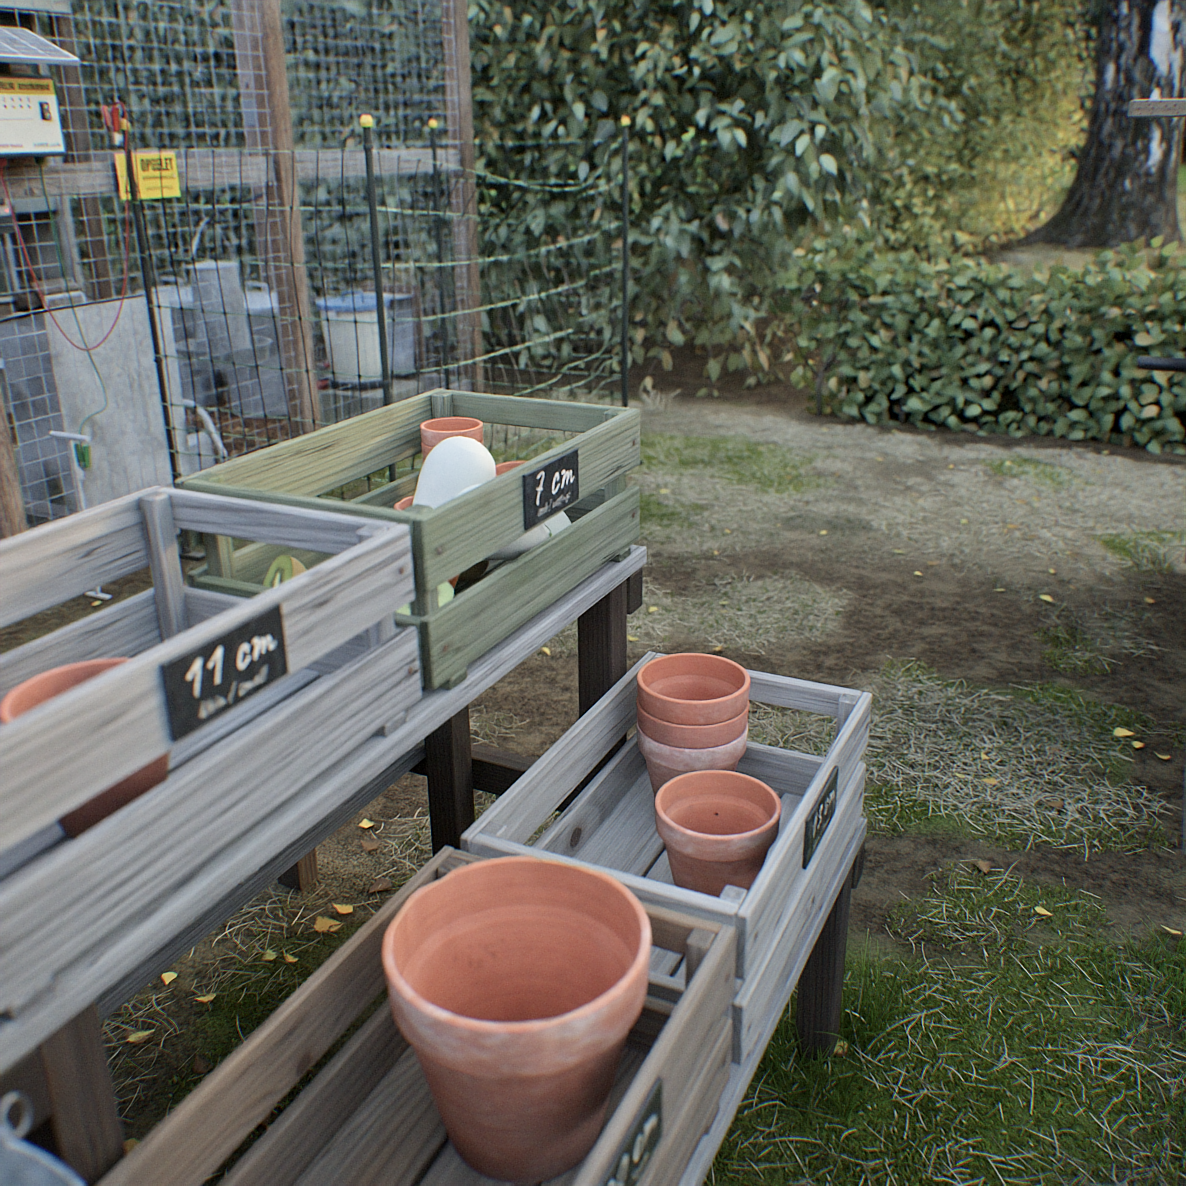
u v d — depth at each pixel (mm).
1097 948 1610
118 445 3083
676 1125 859
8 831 629
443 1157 900
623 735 1423
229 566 1105
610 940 930
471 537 1025
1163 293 3928
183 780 747
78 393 2944
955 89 8666
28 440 2997
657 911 948
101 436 3029
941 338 4228
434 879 1009
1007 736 2160
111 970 710
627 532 1339
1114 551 3007
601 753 1303
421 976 909
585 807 1284
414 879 991
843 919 1348
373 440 1313
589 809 1295
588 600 1259
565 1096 826
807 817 1085
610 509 1286
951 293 4196
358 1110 944
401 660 958
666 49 4650
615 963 922
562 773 1213
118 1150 744
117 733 689
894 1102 1355
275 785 832
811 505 3484
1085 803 1937
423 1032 802
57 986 681
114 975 713
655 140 4543
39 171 2720
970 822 1894
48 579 947
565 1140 858
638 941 881
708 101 4513
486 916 958
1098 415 4135
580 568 1239
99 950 711
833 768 1169
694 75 4339
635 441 1319
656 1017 980
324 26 5902
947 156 8060
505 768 1543
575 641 2589
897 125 7766
